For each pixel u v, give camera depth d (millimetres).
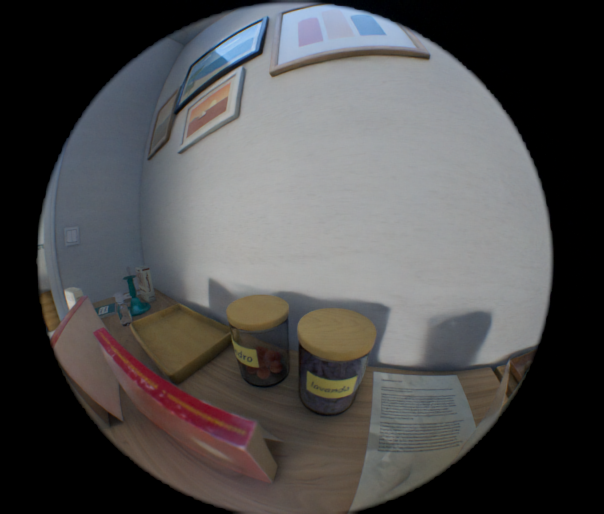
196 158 343
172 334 295
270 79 220
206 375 210
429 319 194
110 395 84
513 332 109
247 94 249
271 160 258
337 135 204
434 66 86
